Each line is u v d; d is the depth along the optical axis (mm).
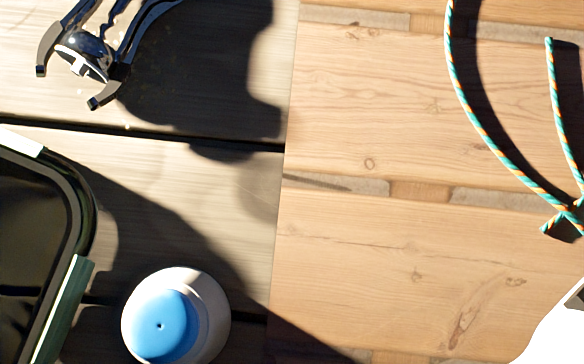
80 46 780
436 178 811
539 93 814
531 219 810
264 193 813
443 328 806
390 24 817
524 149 812
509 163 807
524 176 806
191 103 816
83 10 795
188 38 819
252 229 812
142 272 810
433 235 809
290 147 813
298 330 806
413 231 810
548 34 816
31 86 817
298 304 807
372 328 806
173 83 817
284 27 819
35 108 817
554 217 806
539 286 807
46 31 791
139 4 820
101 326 809
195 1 820
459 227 810
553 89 810
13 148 779
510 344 805
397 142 813
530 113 814
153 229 812
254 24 819
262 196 813
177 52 818
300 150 813
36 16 820
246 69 817
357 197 811
